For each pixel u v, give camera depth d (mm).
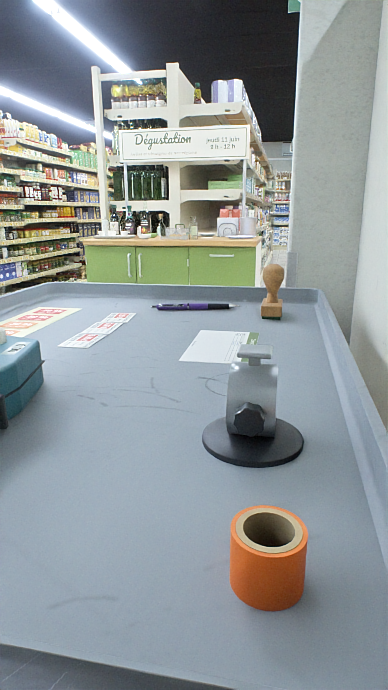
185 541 212
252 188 4487
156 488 252
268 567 168
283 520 189
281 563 168
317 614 173
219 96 3274
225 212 3299
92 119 9303
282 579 170
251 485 255
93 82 3119
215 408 354
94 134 11291
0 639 136
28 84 6851
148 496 245
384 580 189
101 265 2940
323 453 288
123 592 183
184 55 5625
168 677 51
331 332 512
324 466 273
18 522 225
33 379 377
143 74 3059
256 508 194
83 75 6419
